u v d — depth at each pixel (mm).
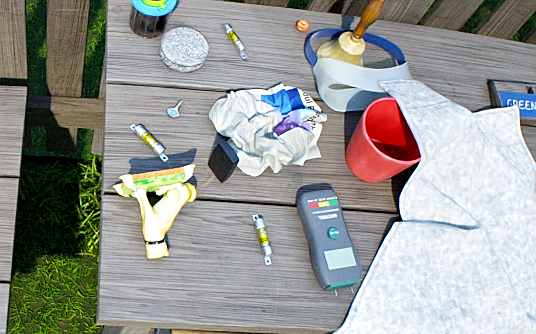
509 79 962
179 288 831
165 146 907
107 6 1004
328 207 841
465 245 824
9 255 1164
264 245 841
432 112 812
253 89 926
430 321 805
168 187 830
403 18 991
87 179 1740
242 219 867
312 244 833
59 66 1370
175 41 945
